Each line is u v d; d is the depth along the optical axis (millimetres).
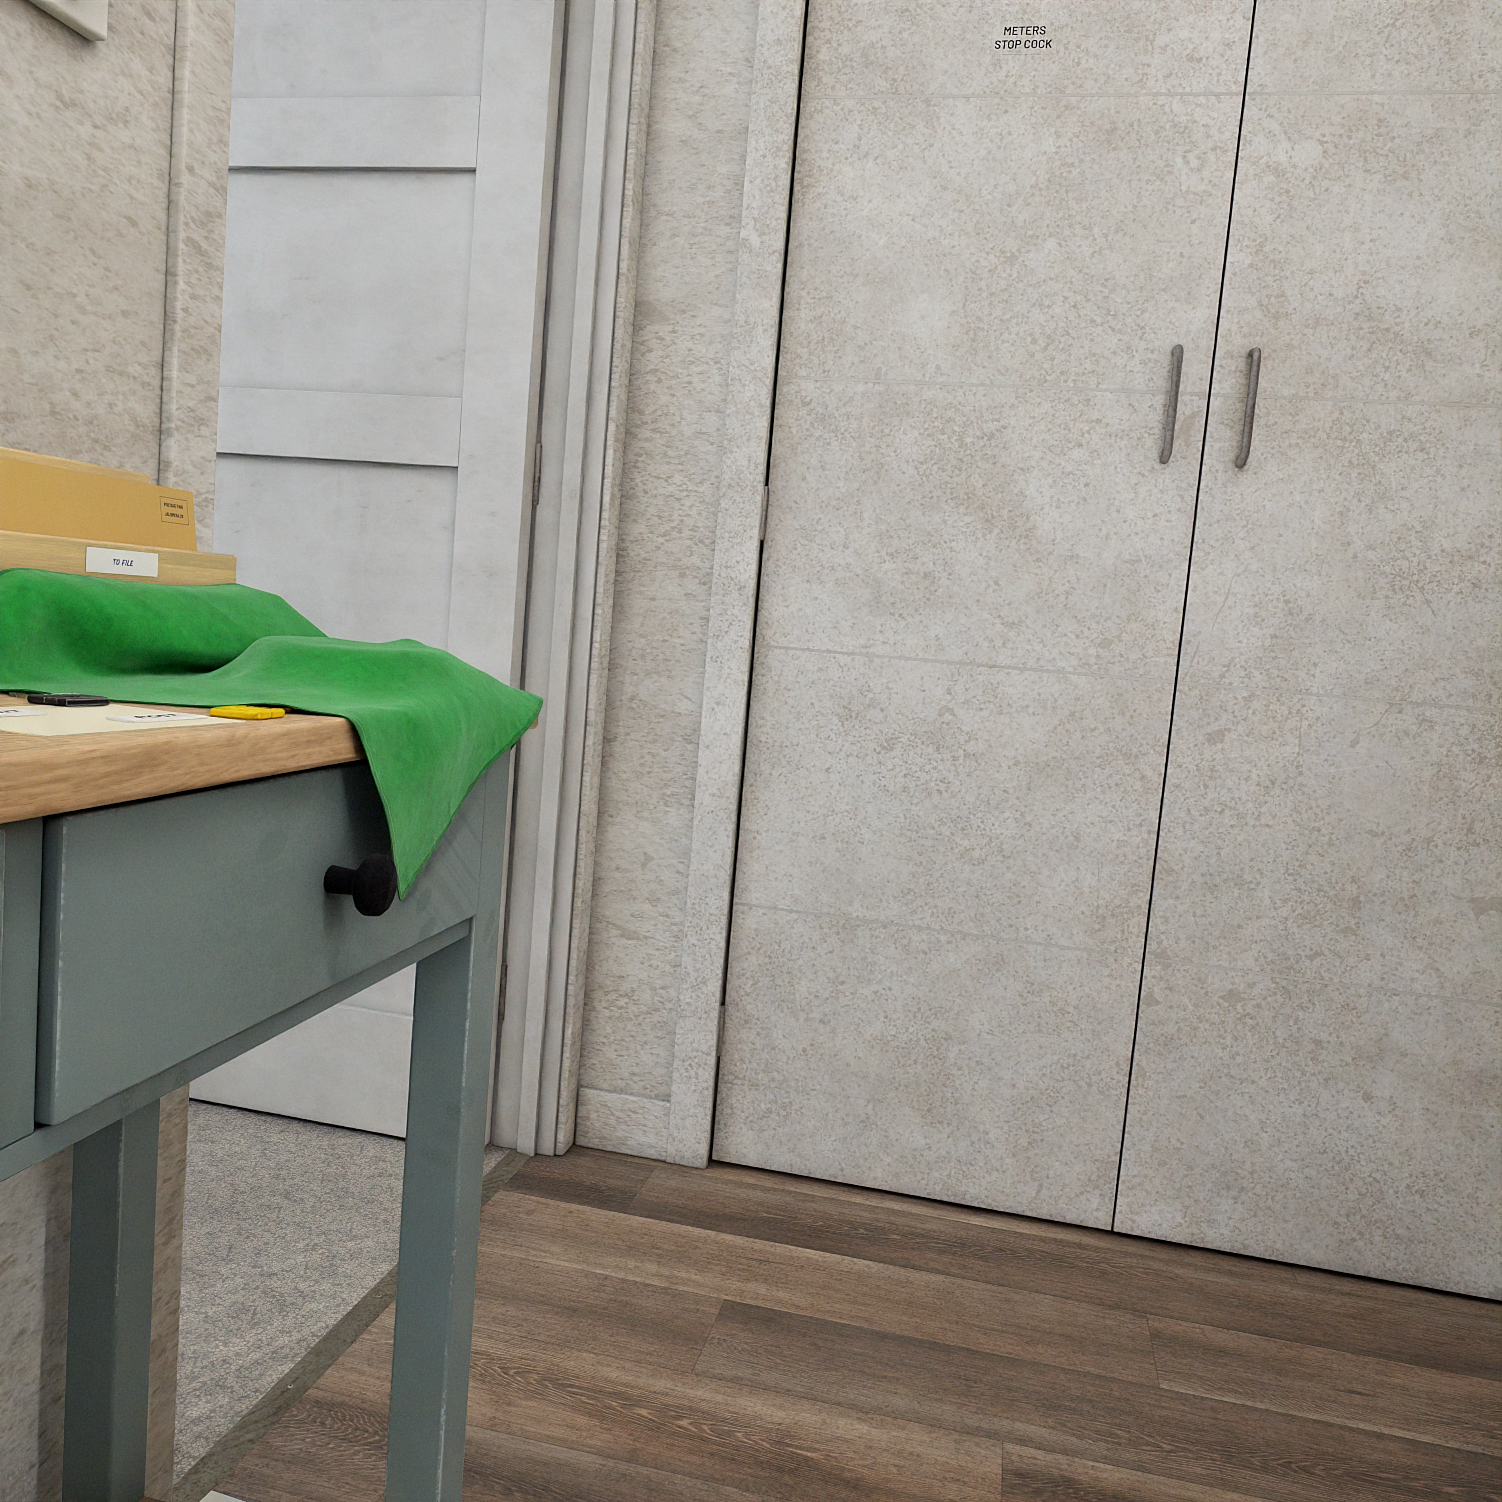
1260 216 1698
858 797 1880
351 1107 1978
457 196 1841
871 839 1881
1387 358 1677
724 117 1843
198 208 915
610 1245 1699
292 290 1910
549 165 1813
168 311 908
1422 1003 1727
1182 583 1756
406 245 1864
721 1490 1241
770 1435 1331
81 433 845
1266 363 1710
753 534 1861
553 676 1884
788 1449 1311
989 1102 1871
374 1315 1487
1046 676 1806
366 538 1914
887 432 1830
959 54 1769
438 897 722
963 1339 1543
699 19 1840
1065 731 1806
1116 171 1735
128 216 867
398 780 621
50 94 791
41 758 403
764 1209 1840
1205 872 1778
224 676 693
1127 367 1750
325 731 566
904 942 1881
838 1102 1923
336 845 605
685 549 1905
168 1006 493
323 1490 1196
